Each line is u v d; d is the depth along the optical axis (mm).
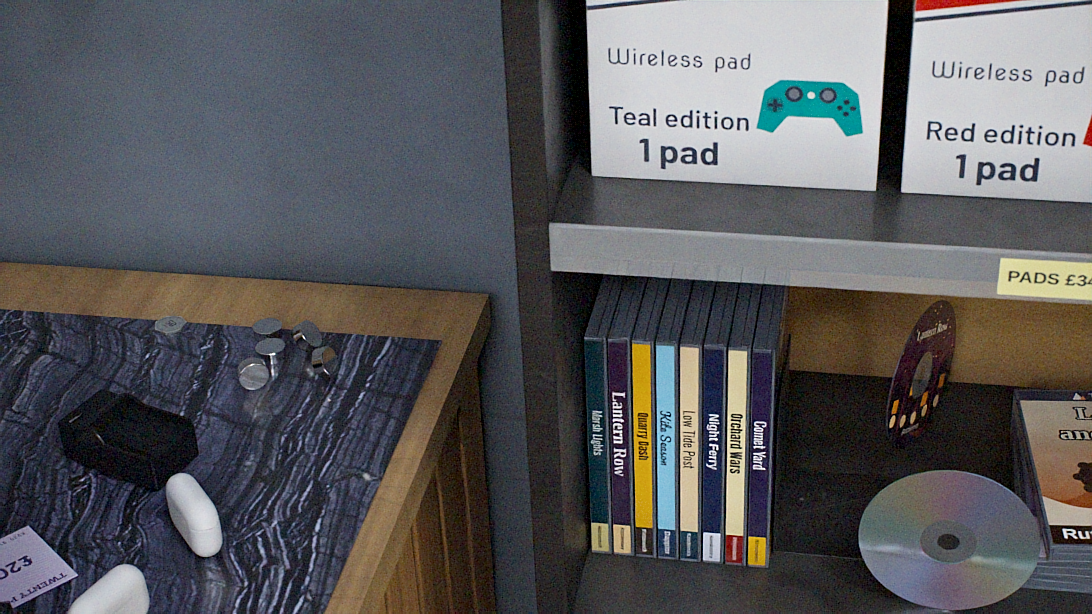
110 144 1520
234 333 1468
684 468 1256
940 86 1048
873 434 1421
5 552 1241
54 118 1517
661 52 1069
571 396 1195
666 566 1297
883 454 1398
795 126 1079
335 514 1264
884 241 1042
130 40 1462
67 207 1564
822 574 1283
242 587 1203
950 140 1065
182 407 1382
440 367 1417
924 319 1348
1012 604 1249
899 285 1439
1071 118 1044
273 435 1347
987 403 1450
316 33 1427
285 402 1382
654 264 1288
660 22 1059
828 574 1283
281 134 1484
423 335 1457
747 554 1305
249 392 1395
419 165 1475
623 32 1067
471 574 1583
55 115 1515
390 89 1442
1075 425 1345
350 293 1516
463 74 1422
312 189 1507
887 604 1254
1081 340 1435
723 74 1069
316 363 1392
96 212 1562
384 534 1246
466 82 1426
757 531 1274
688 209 1083
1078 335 1433
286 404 1380
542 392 1141
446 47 1412
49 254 1596
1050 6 1010
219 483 1300
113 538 1252
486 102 1432
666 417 1235
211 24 1440
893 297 1446
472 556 1573
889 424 1351
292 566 1219
